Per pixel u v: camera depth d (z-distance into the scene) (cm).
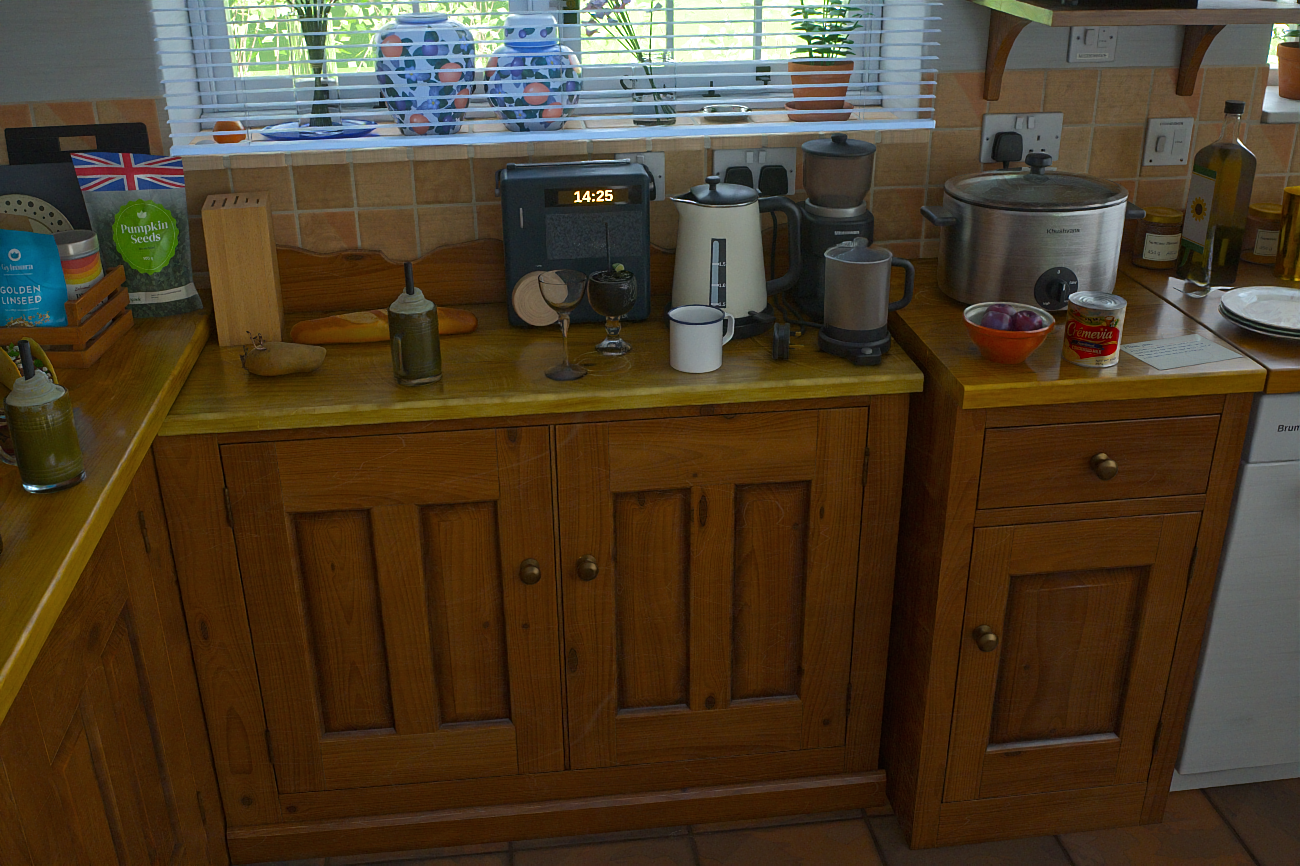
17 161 202.8
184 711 188.9
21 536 138.1
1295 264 215.3
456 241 218.5
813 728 215.7
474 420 184.5
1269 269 222.5
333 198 212.9
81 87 200.9
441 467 187.0
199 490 183.8
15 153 202.4
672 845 214.8
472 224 217.6
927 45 214.7
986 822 212.3
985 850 212.7
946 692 199.5
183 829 183.9
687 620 204.4
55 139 202.6
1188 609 198.7
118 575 161.7
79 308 180.5
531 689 205.3
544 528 193.3
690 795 217.0
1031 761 207.8
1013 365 182.1
